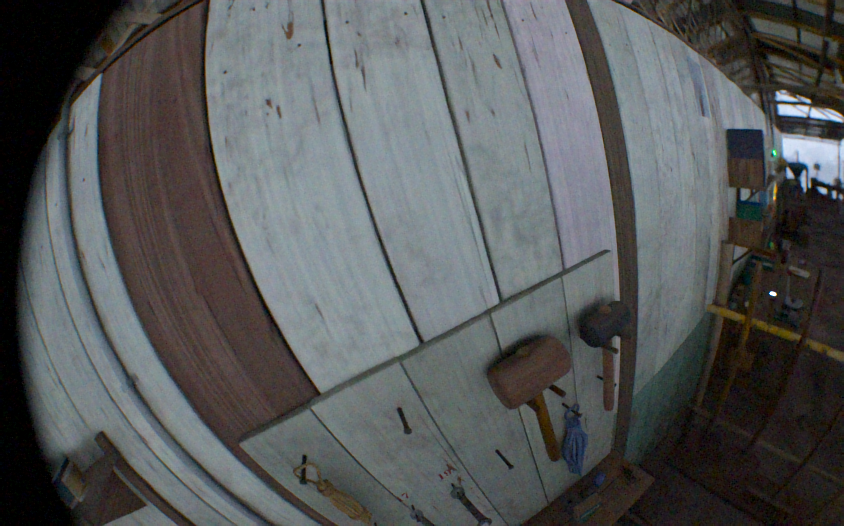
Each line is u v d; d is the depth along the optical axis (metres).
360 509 0.363
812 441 0.894
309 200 0.280
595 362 0.657
